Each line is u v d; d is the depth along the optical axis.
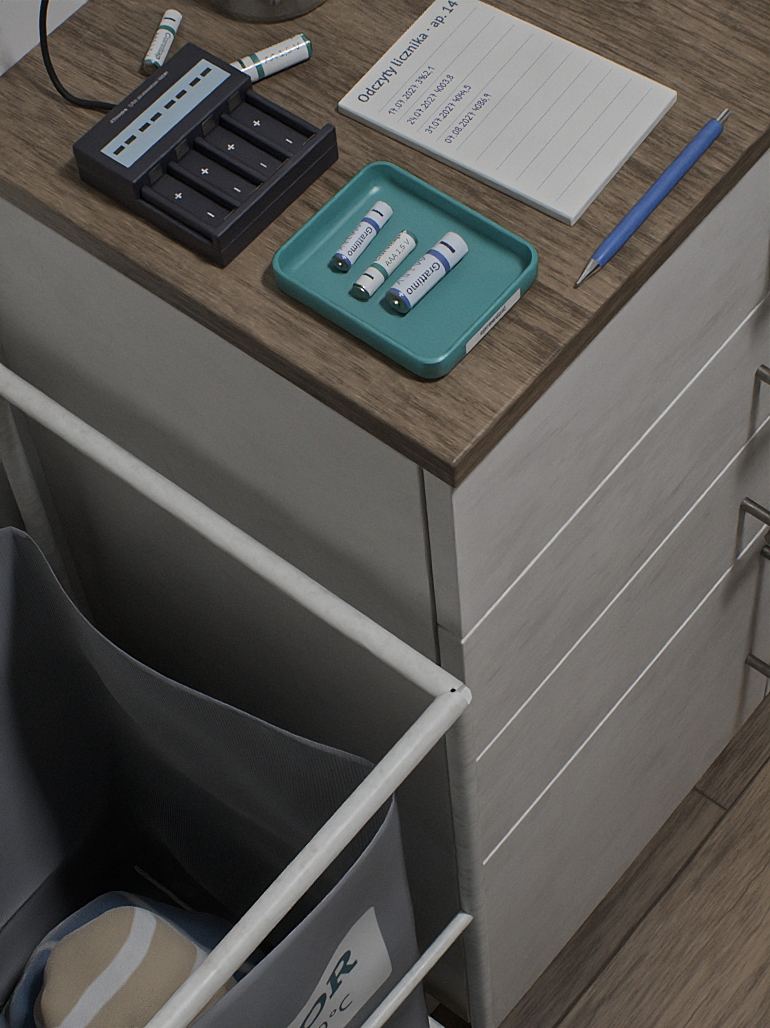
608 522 1.333
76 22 1.261
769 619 1.776
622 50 1.221
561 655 1.396
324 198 1.180
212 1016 1.243
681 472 1.394
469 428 1.100
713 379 1.349
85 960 1.561
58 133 1.218
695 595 1.566
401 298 1.122
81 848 1.748
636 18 1.233
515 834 1.524
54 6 1.249
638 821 1.782
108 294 1.222
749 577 1.658
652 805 1.791
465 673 1.273
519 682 1.358
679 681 1.654
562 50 1.214
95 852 1.775
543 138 1.182
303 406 1.157
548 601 1.321
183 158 1.183
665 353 1.257
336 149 1.185
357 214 1.169
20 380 1.326
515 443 1.150
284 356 1.131
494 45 1.219
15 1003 1.639
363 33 1.240
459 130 1.188
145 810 1.757
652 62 1.215
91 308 1.252
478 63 1.212
